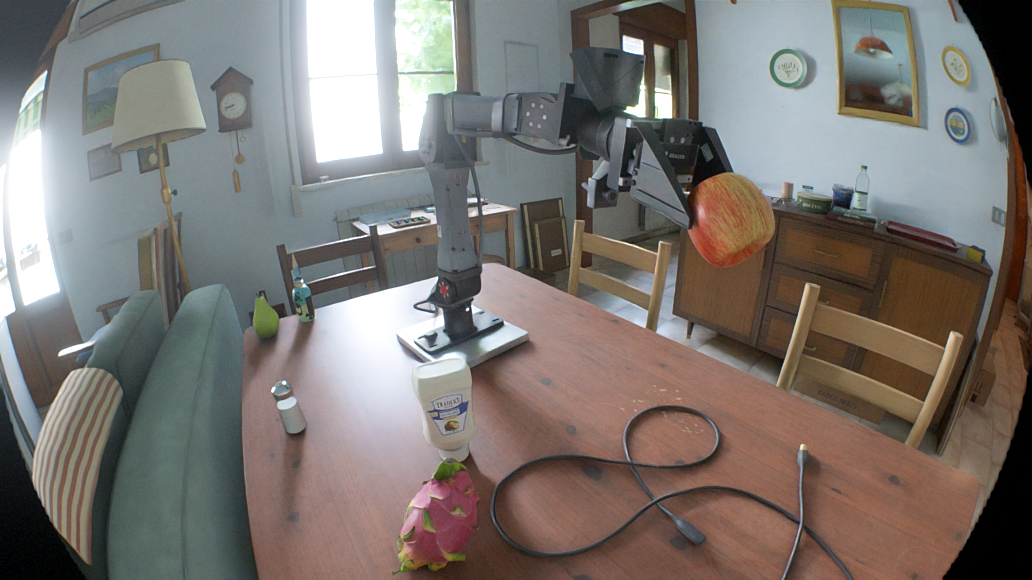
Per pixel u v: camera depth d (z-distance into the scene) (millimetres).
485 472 471
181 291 1736
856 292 1262
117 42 1159
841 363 1359
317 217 2252
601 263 3532
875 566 227
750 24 1657
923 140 1087
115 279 1548
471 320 778
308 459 481
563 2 2720
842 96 1377
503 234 3110
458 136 598
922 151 1108
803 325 668
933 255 939
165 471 362
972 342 792
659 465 451
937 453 924
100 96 1203
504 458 495
